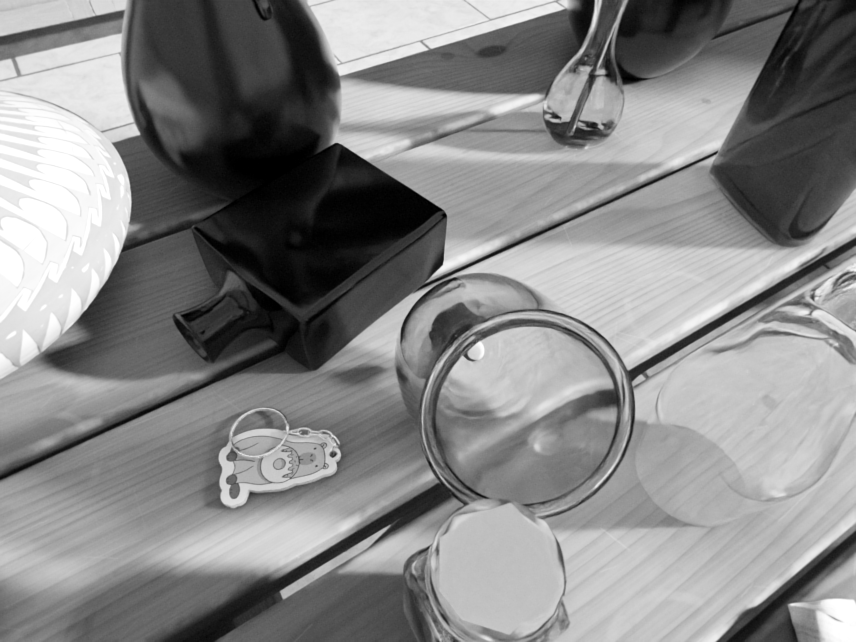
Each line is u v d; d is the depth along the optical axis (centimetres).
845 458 30.7
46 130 30.9
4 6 173.4
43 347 28.4
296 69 33.8
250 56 32.0
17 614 25.4
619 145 46.5
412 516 55.2
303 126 35.6
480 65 53.2
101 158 31.6
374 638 25.1
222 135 33.7
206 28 30.9
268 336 34.1
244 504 28.5
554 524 28.2
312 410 31.6
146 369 33.0
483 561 16.9
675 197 42.9
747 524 28.5
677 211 42.0
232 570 26.6
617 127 48.0
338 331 32.1
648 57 48.2
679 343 37.2
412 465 29.9
